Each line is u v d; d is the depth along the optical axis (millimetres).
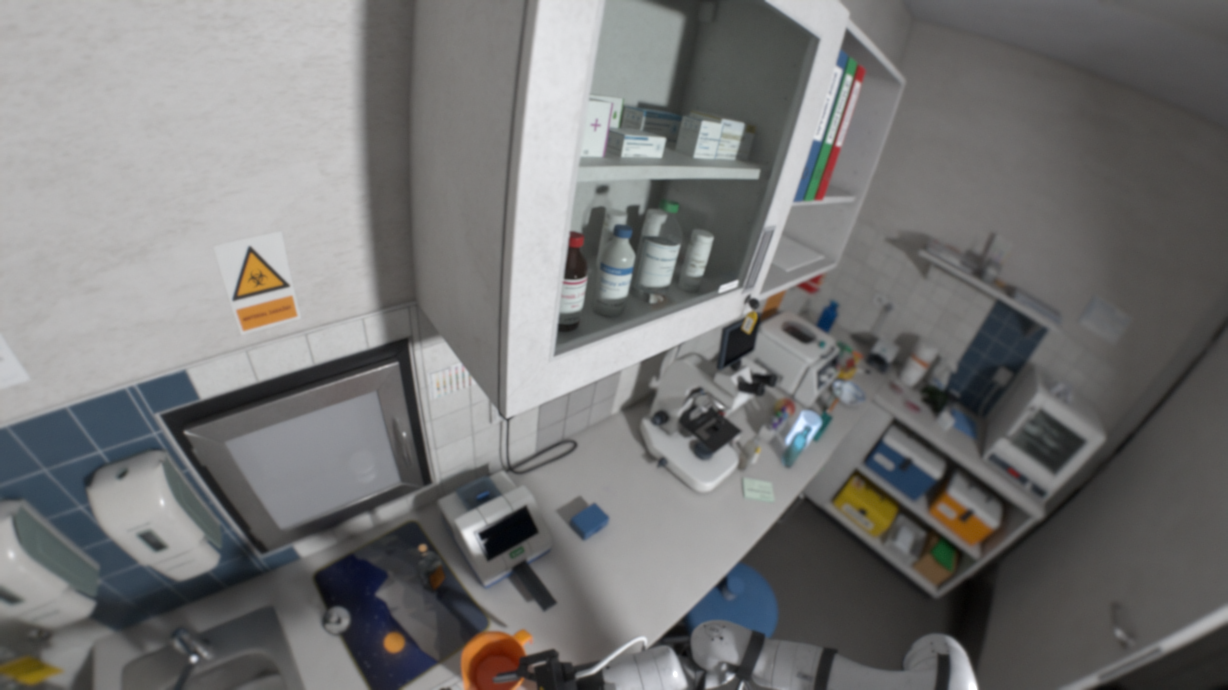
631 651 791
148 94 295
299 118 437
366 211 570
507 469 1149
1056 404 1185
